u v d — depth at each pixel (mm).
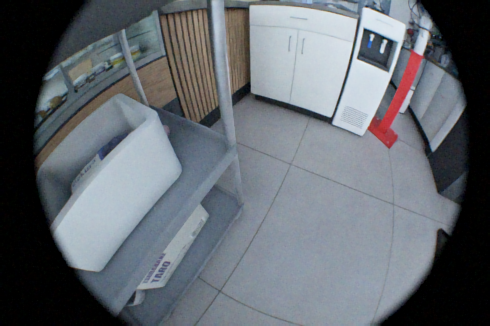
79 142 236
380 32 542
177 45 634
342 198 764
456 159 472
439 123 766
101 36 196
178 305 383
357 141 1076
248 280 505
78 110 309
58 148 175
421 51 508
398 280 343
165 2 160
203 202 626
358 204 723
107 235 158
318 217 703
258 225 695
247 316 378
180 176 316
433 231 440
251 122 1229
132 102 266
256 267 549
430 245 387
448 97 611
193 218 464
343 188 807
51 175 156
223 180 875
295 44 882
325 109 1098
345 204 736
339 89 933
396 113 933
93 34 133
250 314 385
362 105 933
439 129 761
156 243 194
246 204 774
